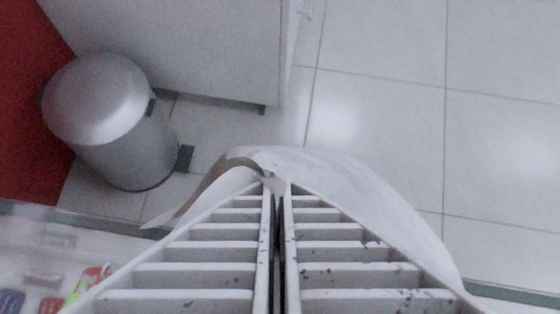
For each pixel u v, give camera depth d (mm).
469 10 1611
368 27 1572
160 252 93
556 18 1605
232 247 94
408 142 1398
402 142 1397
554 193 1341
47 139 1194
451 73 1503
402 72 1500
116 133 978
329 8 1602
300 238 104
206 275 85
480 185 1346
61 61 1201
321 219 113
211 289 78
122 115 982
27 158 1120
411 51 1535
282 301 94
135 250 428
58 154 1261
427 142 1399
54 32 1148
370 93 1465
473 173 1361
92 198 1305
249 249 94
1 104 992
